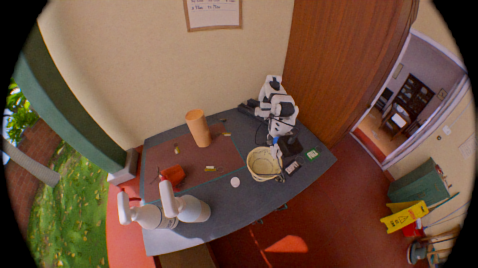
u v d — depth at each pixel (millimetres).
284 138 217
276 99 252
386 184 954
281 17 364
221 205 339
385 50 128
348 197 977
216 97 593
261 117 552
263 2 289
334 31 246
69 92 116
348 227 755
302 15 310
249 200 350
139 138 518
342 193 1023
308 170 414
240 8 289
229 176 406
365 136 1655
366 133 1717
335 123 435
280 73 645
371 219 724
